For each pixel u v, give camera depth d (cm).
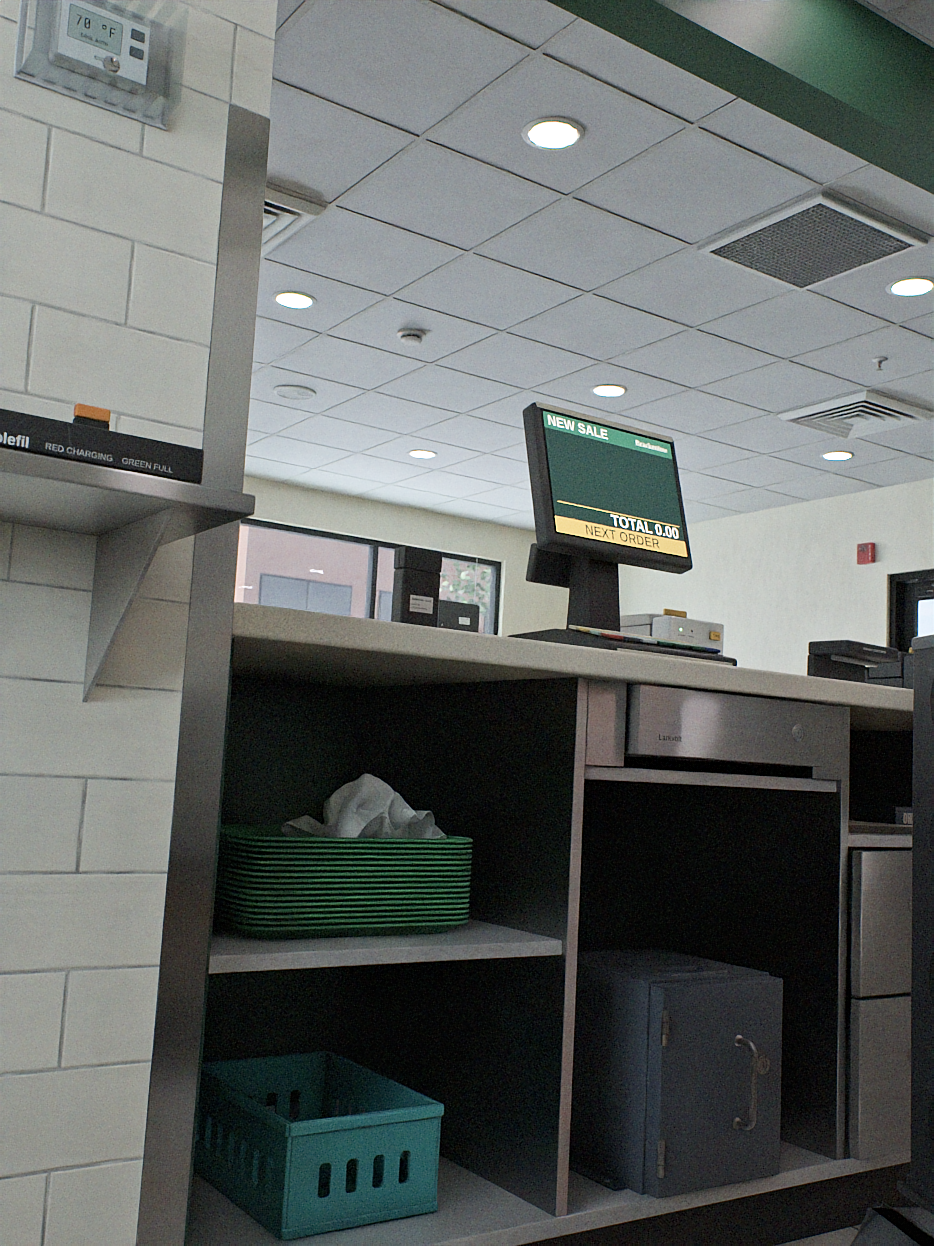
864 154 332.9
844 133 322.8
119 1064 130.0
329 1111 190.5
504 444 755.9
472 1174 181.1
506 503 922.8
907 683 274.4
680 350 574.1
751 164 398.8
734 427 693.7
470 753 194.0
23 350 129.3
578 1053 190.4
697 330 546.7
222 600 139.9
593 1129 185.7
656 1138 175.0
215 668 138.9
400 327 563.5
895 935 205.8
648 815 242.1
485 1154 179.5
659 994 177.6
